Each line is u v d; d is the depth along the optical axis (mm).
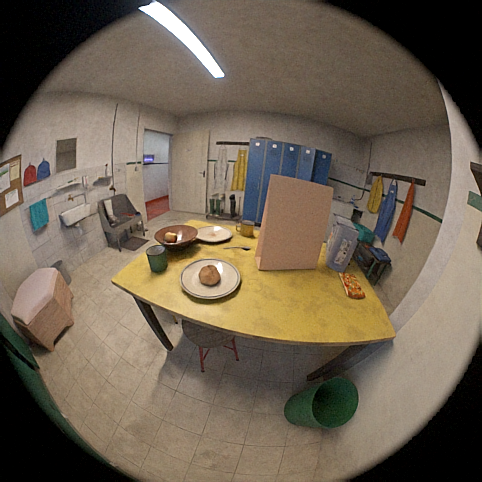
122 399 374
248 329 381
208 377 715
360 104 948
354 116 1353
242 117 2468
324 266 696
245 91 1537
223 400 579
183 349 871
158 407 435
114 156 1541
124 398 388
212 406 532
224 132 2709
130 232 2395
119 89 775
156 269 535
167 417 391
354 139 2088
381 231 1730
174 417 405
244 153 2841
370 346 438
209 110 2397
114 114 1110
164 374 662
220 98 1821
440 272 169
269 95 1585
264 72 964
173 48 402
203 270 517
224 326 383
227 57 694
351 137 2091
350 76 525
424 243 825
